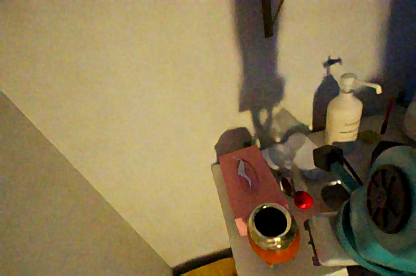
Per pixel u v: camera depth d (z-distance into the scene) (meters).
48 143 0.507
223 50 0.463
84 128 0.511
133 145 0.563
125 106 0.497
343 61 0.531
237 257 0.411
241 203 0.424
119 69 0.448
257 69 0.503
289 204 0.470
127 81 0.465
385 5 0.470
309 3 0.440
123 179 0.626
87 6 0.378
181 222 0.799
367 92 0.601
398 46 0.534
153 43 0.431
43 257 0.405
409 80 0.603
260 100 0.553
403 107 0.616
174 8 0.403
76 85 0.451
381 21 0.489
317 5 0.445
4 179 0.381
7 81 0.423
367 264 0.168
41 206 0.435
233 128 0.590
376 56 0.539
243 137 0.615
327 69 0.536
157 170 0.629
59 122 0.491
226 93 0.524
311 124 0.632
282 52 0.490
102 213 0.622
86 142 0.533
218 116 0.558
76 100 0.469
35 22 0.378
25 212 0.399
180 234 0.844
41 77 0.430
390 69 0.570
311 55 0.506
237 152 0.552
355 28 0.488
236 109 0.556
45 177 0.468
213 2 0.408
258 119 0.587
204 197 0.739
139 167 0.610
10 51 0.396
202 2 0.405
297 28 0.464
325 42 0.494
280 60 0.500
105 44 0.417
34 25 0.380
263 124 0.600
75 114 0.487
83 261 0.496
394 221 0.112
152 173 0.632
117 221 0.684
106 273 0.558
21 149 0.433
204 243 0.916
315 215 0.220
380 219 0.127
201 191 0.718
